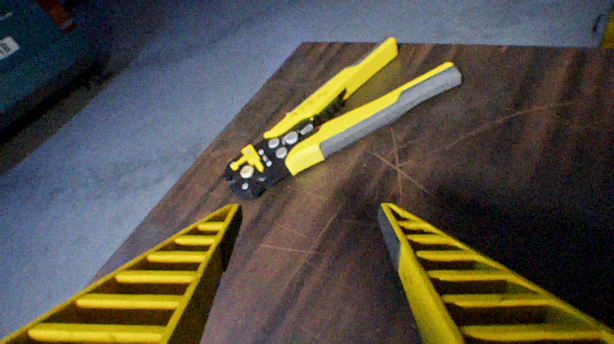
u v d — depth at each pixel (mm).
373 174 251
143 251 290
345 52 367
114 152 2338
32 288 1754
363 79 318
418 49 323
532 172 206
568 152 205
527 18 1636
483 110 250
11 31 2606
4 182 2752
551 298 84
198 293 92
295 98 347
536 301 84
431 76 266
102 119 2774
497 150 225
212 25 3178
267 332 206
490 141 231
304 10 2629
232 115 2066
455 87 273
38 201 2320
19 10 2633
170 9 4084
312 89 346
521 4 1719
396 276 198
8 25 2587
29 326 76
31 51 2712
